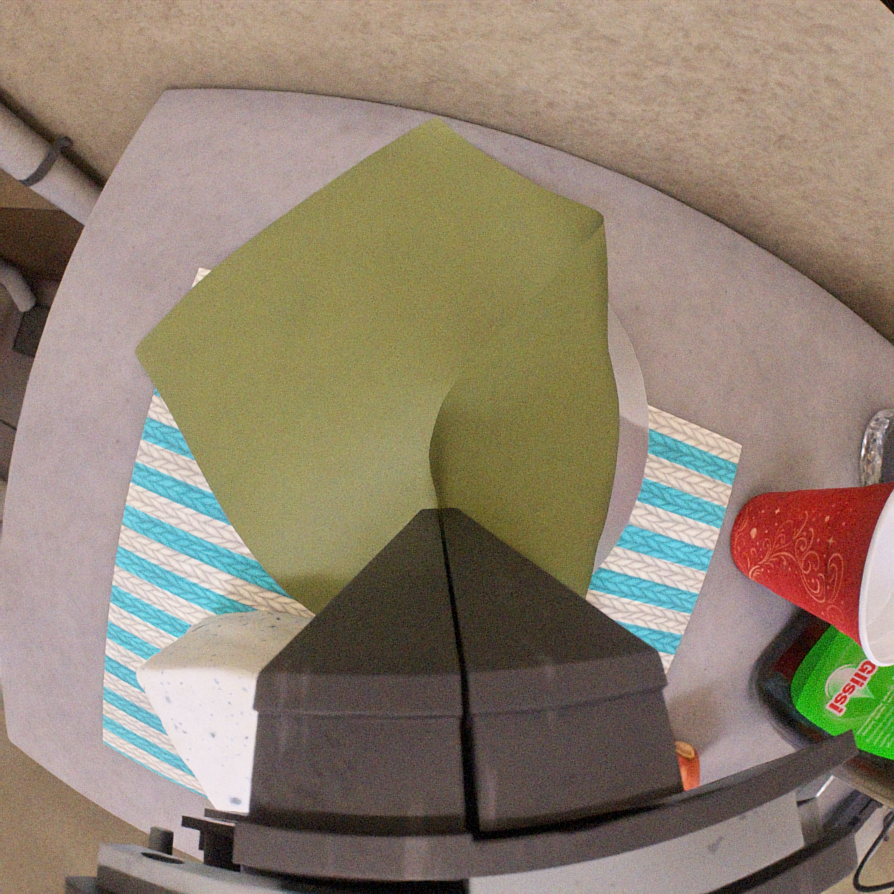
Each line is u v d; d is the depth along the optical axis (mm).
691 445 207
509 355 138
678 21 103
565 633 57
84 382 209
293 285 193
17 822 420
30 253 819
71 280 209
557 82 166
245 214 210
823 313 213
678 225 212
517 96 185
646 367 211
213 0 136
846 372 213
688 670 210
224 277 203
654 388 211
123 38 157
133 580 204
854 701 131
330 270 190
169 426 205
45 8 109
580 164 212
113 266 210
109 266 210
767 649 210
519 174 212
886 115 82
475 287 180
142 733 203
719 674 210
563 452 153
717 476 207
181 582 204
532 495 155
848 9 52
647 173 207
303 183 211
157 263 210
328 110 212
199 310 203
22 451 208
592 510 159
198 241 210
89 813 566
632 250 212
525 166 212
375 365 165
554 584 74
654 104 155
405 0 135
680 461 207
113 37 154
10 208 489
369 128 212
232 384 191
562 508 157
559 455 153
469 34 150
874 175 114
